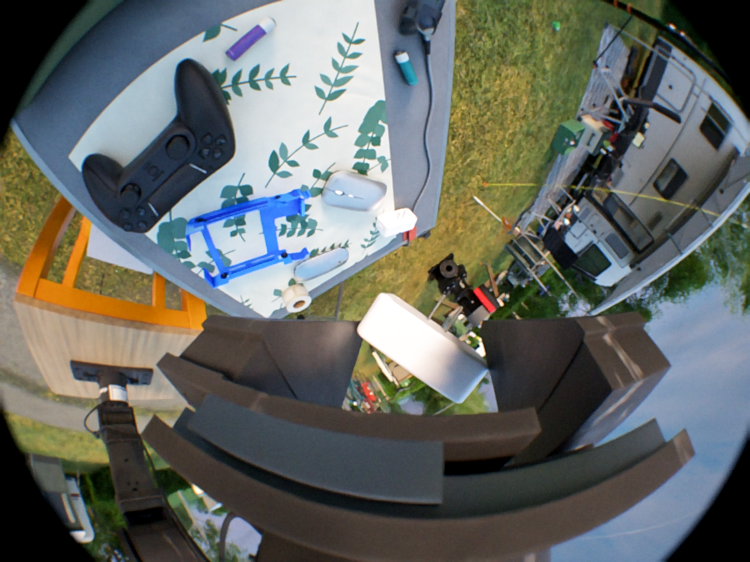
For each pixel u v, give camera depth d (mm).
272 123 184
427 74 219
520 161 1767
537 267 3706
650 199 2142
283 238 320
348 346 109
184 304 330
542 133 1581
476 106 1000
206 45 82
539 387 51
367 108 228
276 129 192
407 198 414
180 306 924
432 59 201
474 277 4497
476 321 2327
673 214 1700
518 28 576
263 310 424
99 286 484
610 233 3452
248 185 223
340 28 131
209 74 96
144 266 451
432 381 107
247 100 150
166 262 214
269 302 417
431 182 413
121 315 184
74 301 109
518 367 68
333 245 401
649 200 2176
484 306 2334
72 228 271
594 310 2741
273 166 225
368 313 121
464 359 104
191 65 78
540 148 1768
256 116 168
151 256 192
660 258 1698
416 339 112
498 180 1822
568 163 2708
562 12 432
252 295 371
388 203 394
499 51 705
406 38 165
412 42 172
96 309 144
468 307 2419
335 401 88
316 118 207
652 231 2354
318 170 266
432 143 331
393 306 116
